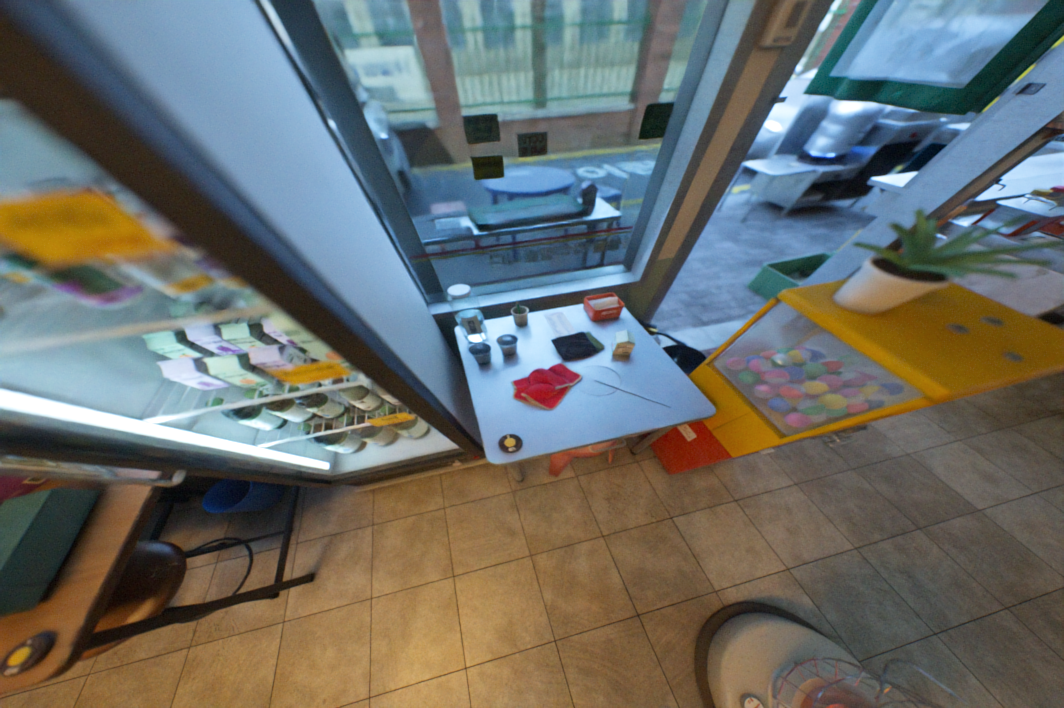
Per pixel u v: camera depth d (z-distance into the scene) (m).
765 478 1.303
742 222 2.952
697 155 0.762
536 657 0.955
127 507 0.681
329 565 1.142
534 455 0.731
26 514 0.596
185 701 0.917
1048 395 1.533
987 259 0.406
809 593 1.038
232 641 1.006
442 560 1.140
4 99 0.153
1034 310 1.062
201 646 1.000
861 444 1.392
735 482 1.296
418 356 0.654
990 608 0.996
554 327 1.038
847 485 1.272
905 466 1.317
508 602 1.050
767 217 3.022
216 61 0.272
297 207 0.331
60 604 0.565
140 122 0.177
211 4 0.296
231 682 0.941
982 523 1.162
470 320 0.889
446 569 1.121
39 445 0.448
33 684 0.494
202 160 0.216
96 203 0.205
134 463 0.559
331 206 0.437
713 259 2.521
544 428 0.779
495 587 1.079
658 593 1.052
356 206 0.568
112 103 0.164
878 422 1.464
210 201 0.214
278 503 1.303
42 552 0.584
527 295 1.130
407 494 1.310
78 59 0.154
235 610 1.061
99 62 0.164
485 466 1.383
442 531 1.207
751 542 1.145
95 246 0.229
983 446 1.366
